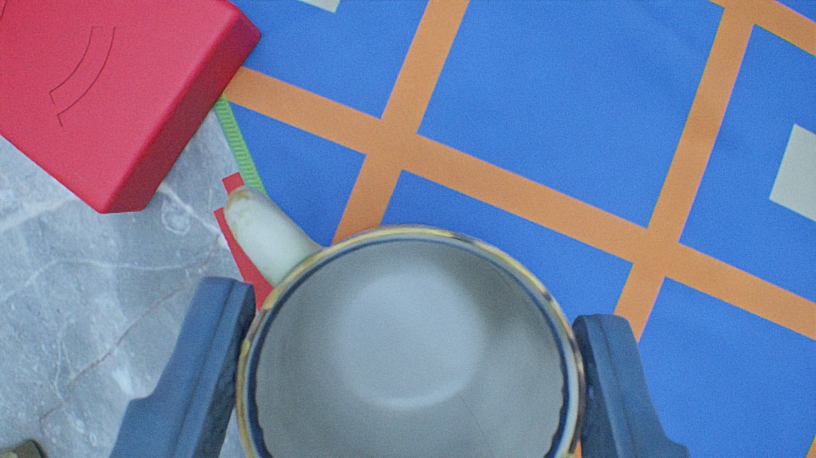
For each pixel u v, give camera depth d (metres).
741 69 0.202
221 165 0.200
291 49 0.198
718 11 0.202
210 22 0.167
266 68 0.198
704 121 0.203
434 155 0.201
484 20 0.200
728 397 0.207
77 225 0.200
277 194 0.200
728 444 0.207
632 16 0.201
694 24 0.201
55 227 0.200
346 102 0.199
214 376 0.112
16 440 0.202
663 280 0.204
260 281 0.202
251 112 0.199
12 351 0.201
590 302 0.204
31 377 0.201
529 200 0.202
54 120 0.169
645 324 0.205
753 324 0.206
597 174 0.202
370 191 0.201
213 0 0.167
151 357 0.202
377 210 0.201
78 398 0.202
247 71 0.198
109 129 0.169
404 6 0.199
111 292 0.201
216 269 0.202
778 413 0.207
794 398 0.207
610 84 0.201
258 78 0.198
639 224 0.203
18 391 0.201
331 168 0.200
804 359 0.207
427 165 0.201
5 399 0.201
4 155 0.198
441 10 0.199
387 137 0.200
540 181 0.202
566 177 0.202
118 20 0.167
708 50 0.202
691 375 0.206
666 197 0.203
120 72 0.168
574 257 0.203
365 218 0.201
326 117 0.200
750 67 0.203
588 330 0.132
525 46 0.200
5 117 0.169
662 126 0.202
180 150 0.195
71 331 0.201
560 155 0.202
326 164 0.200
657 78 0.202
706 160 0.203
